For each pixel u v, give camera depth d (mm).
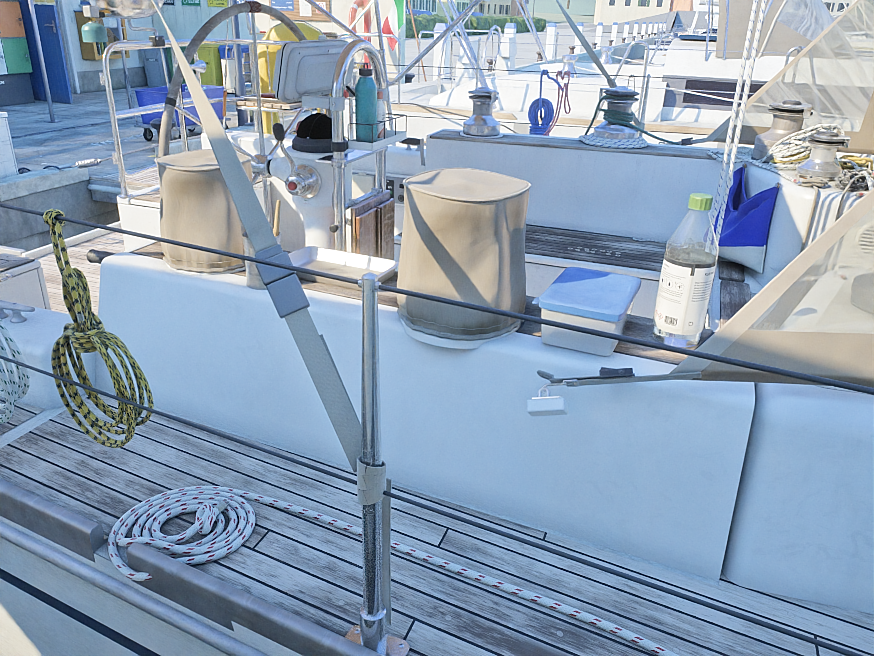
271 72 4021
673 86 6066
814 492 1046
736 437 1064
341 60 2207
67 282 977
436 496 1270
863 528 1034
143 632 1133
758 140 2846
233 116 9270
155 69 12054
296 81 2211
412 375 1272
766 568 1073
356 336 1310
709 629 1007
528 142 3134
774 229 2539
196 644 1069
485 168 3225
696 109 6002
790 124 2775
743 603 1054
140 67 12209
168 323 1489
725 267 2721
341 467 1342
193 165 1447
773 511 1063
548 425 1180
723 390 1078
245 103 3706
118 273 1531
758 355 1036
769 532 1067
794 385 1098
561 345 1191
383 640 935
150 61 12024
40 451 1360
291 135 4155
